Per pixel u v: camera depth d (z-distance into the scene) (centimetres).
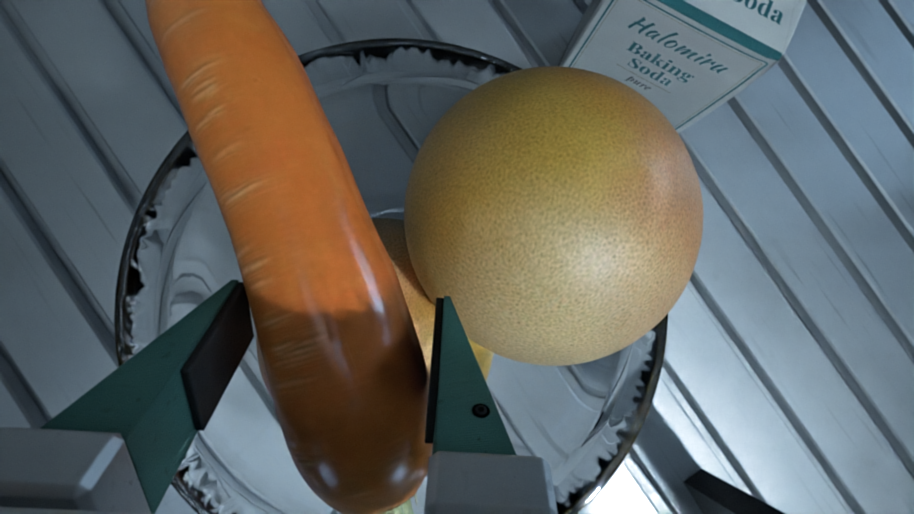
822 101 37.4
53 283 29.4
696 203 17.3
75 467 7.9
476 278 16.0
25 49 31.0
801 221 36.0
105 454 8.2
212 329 11.6
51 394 28.7
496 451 9.4
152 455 9.7
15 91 30.3
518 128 15.7
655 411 33.0
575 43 28.9
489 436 9.7
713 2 23.6
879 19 38.9
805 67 37.5
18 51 30.6
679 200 16.3
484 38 34.6
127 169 30.6
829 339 35.2
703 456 33.1
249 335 13.8
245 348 13.5
